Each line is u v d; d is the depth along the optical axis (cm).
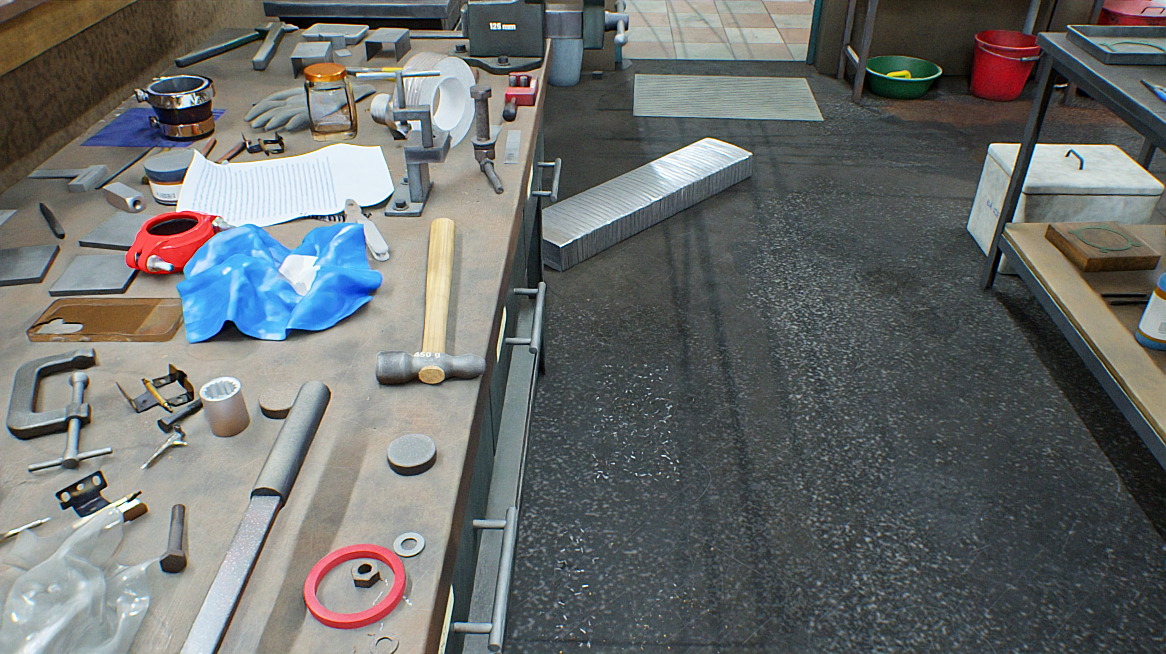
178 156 118.7
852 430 211.3
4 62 119.0
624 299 259.9
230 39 181.5
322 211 115.8
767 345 240.5
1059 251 239.8
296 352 90.0
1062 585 173.0
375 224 113.5
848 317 252.2
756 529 185.0
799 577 174.5
